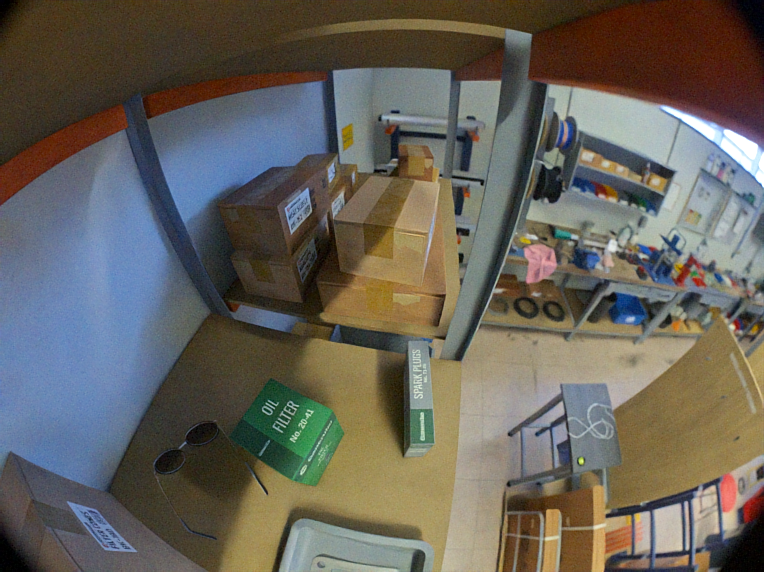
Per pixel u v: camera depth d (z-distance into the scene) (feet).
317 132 3.114
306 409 0.868
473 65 1.275
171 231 1.271
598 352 6.328
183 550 0.552
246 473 0.924
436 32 0.593
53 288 0.582
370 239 1.324
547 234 6.089
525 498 3.671
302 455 0.736
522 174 0.745
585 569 1.242
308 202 1.649
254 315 2.364
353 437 1.098
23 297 0.422
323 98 3.054
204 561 0.542
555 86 4.199
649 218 5.278
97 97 0.394
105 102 0.507
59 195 0.560
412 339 2.884
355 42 0.808
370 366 1.397
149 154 0.954
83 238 0.729
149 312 1.189
